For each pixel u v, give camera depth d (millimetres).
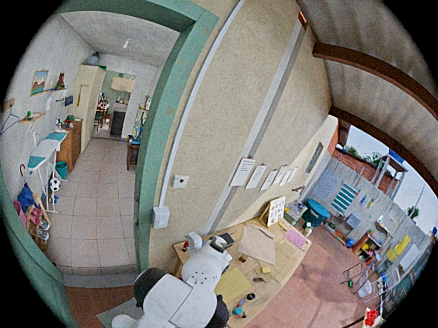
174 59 360
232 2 296
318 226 3532
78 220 1077
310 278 1608
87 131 2293
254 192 1172
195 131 550
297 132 1127
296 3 384
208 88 482
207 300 186
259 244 1147
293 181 1826
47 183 941
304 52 665
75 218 1061
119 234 1344
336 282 1460
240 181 926
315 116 1249
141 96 3368
